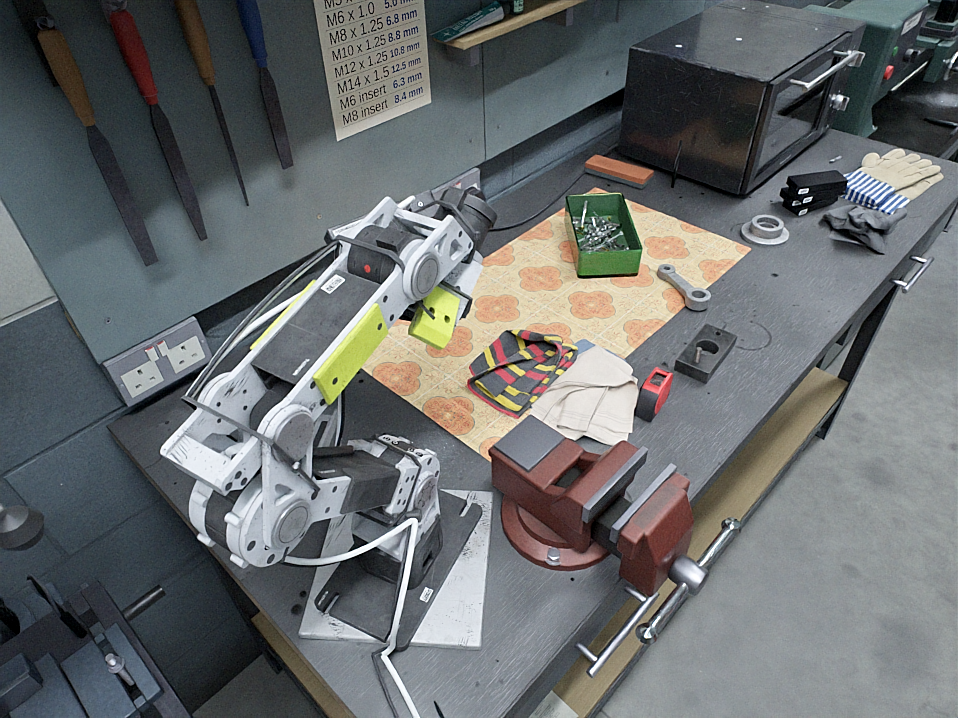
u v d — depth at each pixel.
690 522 0.774
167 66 0.873
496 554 0.877
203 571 1.411
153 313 1.018
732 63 1.374
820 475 2.038
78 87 0.778
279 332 0.556
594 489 0.768
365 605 0.809
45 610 0.856
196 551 1.368
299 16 0.970
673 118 1.481
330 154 1.117
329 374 0.531
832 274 1.280
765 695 1.592
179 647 1.467
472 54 1.162
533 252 1.369
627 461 0.791
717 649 1.673
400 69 1.139
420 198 0.725
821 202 1.439
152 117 0.860
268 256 1.121
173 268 1.007
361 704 0.749
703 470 0.961
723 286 1.266
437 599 0.822
